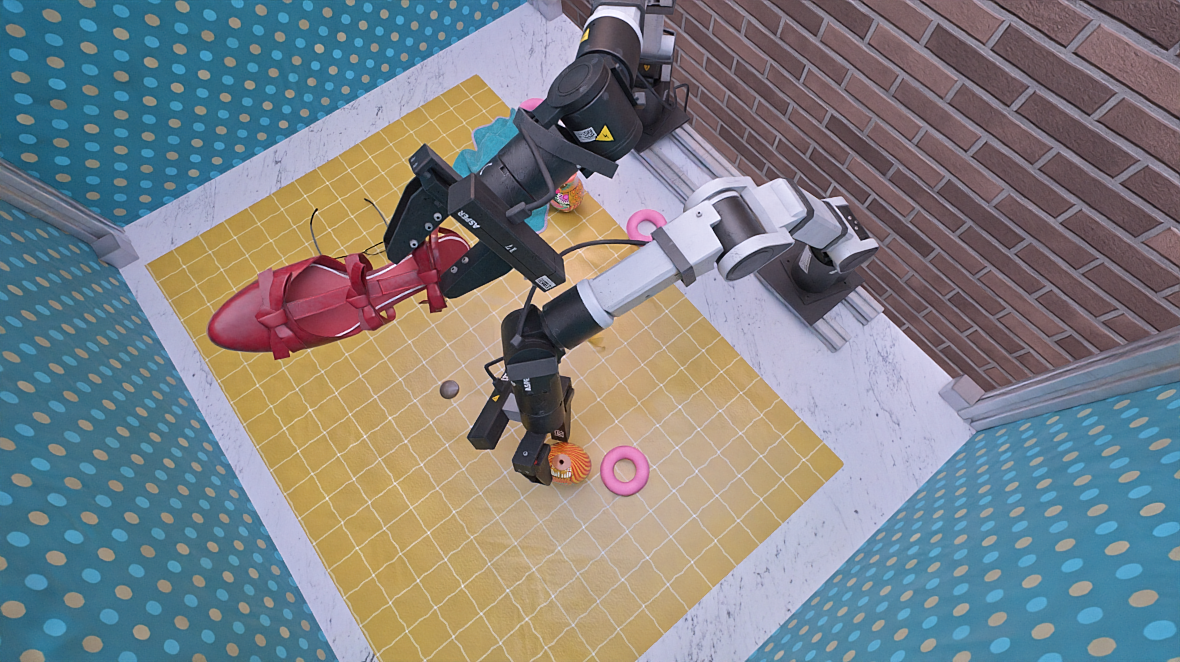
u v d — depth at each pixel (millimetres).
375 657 704
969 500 618
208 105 869
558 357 568
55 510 502
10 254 698
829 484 776
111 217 905
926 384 825
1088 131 922
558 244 912
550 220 929
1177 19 765
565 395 699
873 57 1143
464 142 987
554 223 926
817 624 633
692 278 531
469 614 720
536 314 555
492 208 391
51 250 779
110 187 870
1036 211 1074
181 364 844
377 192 951
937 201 1240
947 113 1091
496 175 436
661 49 788
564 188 855
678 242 516
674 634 711
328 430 806
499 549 748
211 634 555
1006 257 1190
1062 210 1034
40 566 457
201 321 868
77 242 852
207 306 877
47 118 759
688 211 518
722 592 728
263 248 914
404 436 803
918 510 704
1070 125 937
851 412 811
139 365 764
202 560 613
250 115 921
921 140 1175
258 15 820
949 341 1497
